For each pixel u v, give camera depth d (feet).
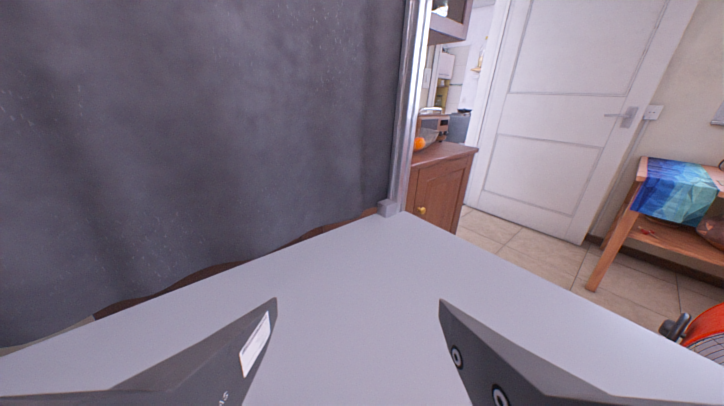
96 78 0.913
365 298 1.277
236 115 1.227
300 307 1.209
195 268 1.406
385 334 1.091
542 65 6.061
